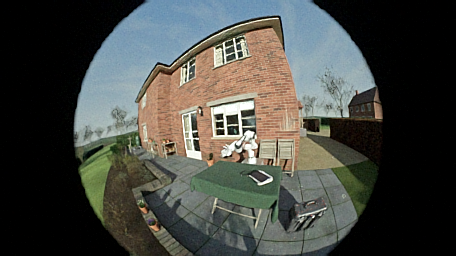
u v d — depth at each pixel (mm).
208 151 3634
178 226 869
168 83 4412
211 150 3553
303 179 1704
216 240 717
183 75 4220
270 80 2263
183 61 3762
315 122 7463
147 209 842
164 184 1924
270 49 2030
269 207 757
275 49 1958
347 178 830
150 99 4636
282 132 2325
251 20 1637
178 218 1037
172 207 1269
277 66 2077
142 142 6970
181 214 1143
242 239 718
